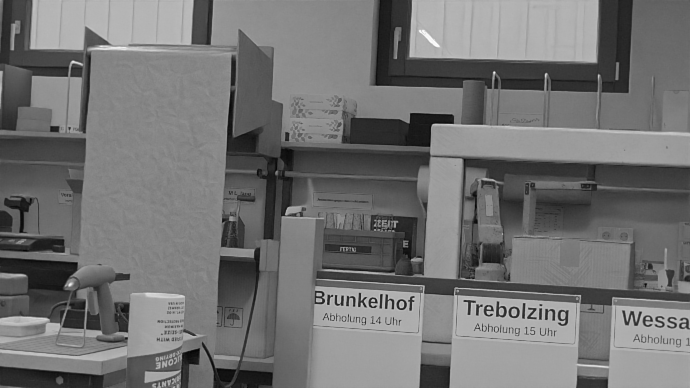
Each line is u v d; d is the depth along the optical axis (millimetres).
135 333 1865
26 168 6294
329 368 3078
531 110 5754
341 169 5940
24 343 2433
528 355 2974
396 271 5059
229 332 3504
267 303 3482
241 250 3831
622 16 5809
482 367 2996
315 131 5633
